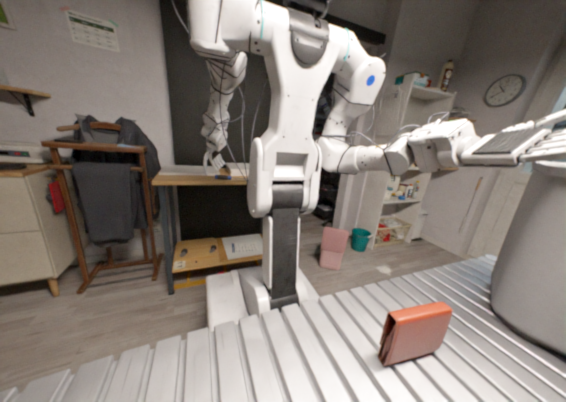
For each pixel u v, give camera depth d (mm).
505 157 364
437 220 2527
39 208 1193
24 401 258
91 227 1274
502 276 425
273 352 329
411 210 2468
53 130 1399
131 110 1508
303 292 808
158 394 264
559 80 1806
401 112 1890
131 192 1362
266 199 657
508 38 1962
